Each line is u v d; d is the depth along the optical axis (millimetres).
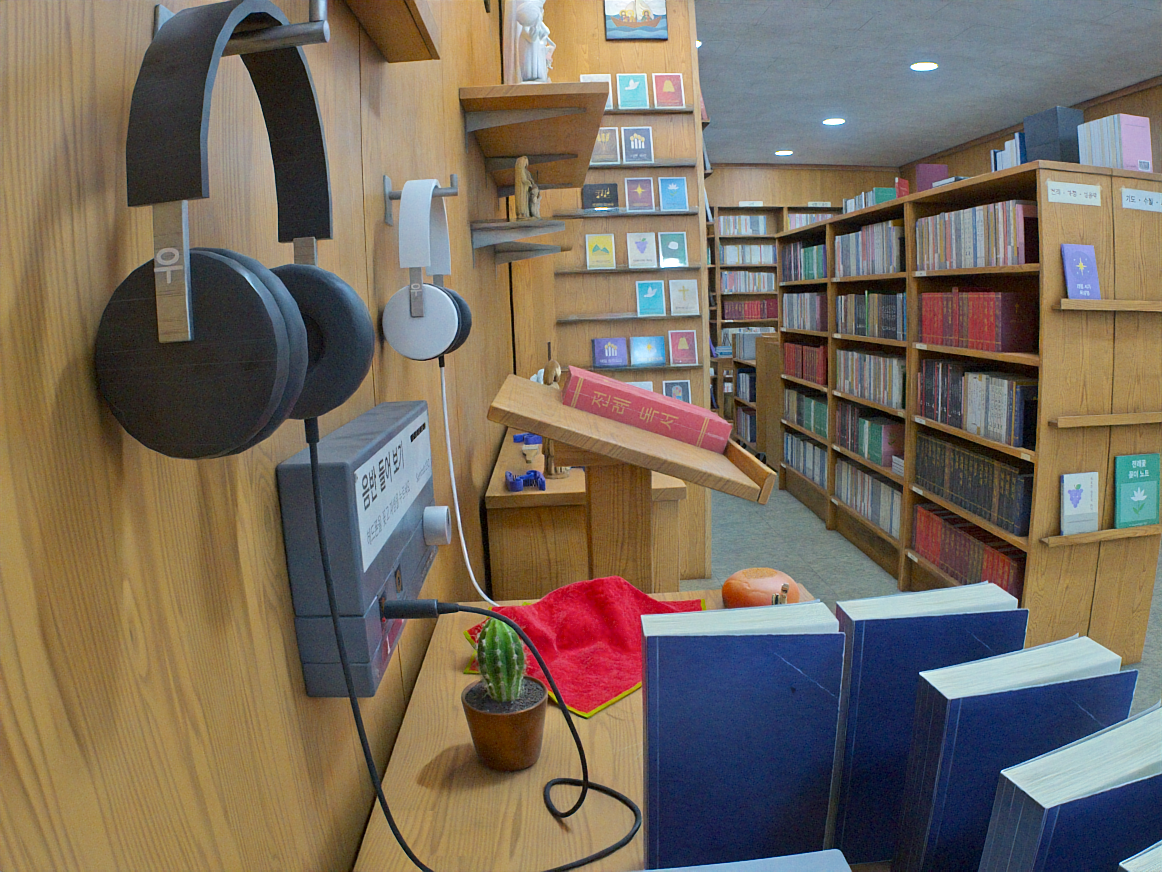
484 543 1678
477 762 603
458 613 923
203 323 242
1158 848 201
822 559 3585
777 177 8436
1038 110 5364
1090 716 326
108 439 260
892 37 4011
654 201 3164
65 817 204
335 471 439
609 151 3100
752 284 8339
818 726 418
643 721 449
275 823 384
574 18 3030
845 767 437
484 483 1747
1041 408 2071
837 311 3817
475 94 1471
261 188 423
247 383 246
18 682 193
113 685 248
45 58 208
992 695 324
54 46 212
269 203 437
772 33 4063
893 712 429
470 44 1735
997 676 337
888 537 3241
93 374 250
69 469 233
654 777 434
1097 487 2090
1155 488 2096
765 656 414
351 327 359
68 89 224
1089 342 2043
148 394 245
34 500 212
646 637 420
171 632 298
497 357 2338
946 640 419
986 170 6584
